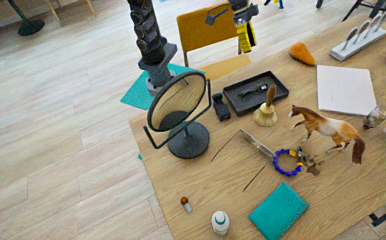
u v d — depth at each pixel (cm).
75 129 180.2
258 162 67.4
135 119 82.6
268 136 72.0
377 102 74.4
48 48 253.5
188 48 122.0
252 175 65.3
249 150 70.0
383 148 65.2
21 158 170.1
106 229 132.9
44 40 264.3
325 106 74.8
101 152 164.6
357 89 77.3
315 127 60.9
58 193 149.9
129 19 268.8
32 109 199.4
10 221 142.7
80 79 215.4
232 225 58.3
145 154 73.6
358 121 71.2
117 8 288.1
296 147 68.7
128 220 134.4
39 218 141.6
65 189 151.0
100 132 175.4
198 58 212.5
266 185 63.1
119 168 155.3
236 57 137.0
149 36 85.0
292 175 63.9
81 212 140.6
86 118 185.6
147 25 81.3
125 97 111.1
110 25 266.2
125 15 275.4
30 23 279.7
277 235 54.4
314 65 86.2
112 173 153.7
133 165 155.3
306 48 86.1
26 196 151.4
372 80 79.9
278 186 62.6
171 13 265.3
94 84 208.8
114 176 152.3
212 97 78.0
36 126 187.1
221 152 70.7
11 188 156.3
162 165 70.6
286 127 73.1
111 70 217.6
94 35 257.6
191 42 119.6
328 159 65.3
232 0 56.9
